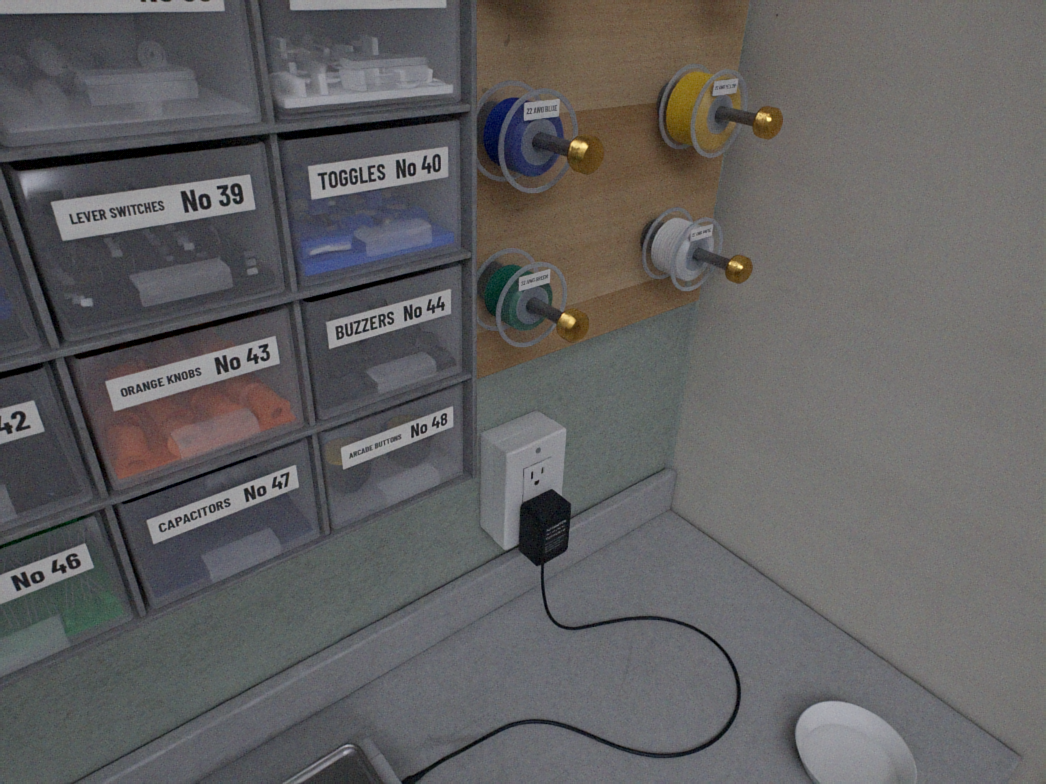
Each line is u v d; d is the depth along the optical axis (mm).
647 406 858
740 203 744
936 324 629
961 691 716
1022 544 628
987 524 646
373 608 707
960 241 595
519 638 776
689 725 697
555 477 727
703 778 653
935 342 634
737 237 759
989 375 608
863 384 698
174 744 600
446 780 643
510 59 523
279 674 659
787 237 714
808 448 769
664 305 762
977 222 581
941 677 728
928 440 665
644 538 913
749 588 848
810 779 656
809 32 639
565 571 860
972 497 650
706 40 638
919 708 722
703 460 894
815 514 787
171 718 609
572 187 612
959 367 625
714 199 739
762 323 767
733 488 869
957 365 626
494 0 496
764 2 663
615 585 845
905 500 700
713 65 656
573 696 719
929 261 618
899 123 604
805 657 769
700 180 713
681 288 672
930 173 597
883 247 644
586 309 688
